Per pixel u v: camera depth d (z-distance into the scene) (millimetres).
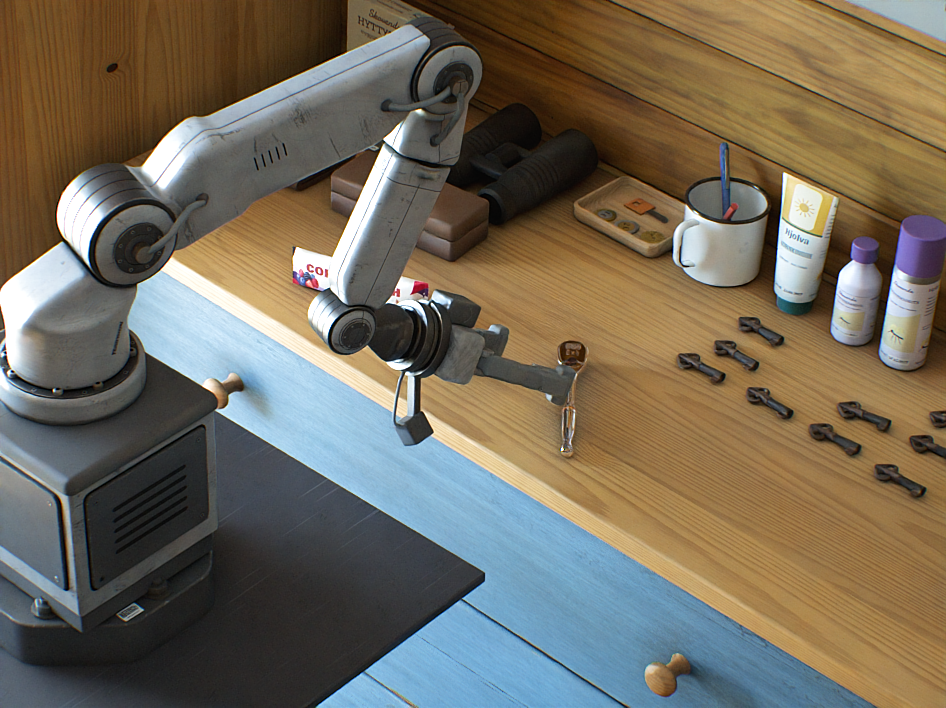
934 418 2136
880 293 2213
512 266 2330
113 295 1784
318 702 1869
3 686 1857
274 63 2644
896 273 2157
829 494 2046
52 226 2484
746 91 2301
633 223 2394
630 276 2324
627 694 2105
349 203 2381
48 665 1880
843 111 2224
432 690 2334
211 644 1910
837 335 2237
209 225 1807
